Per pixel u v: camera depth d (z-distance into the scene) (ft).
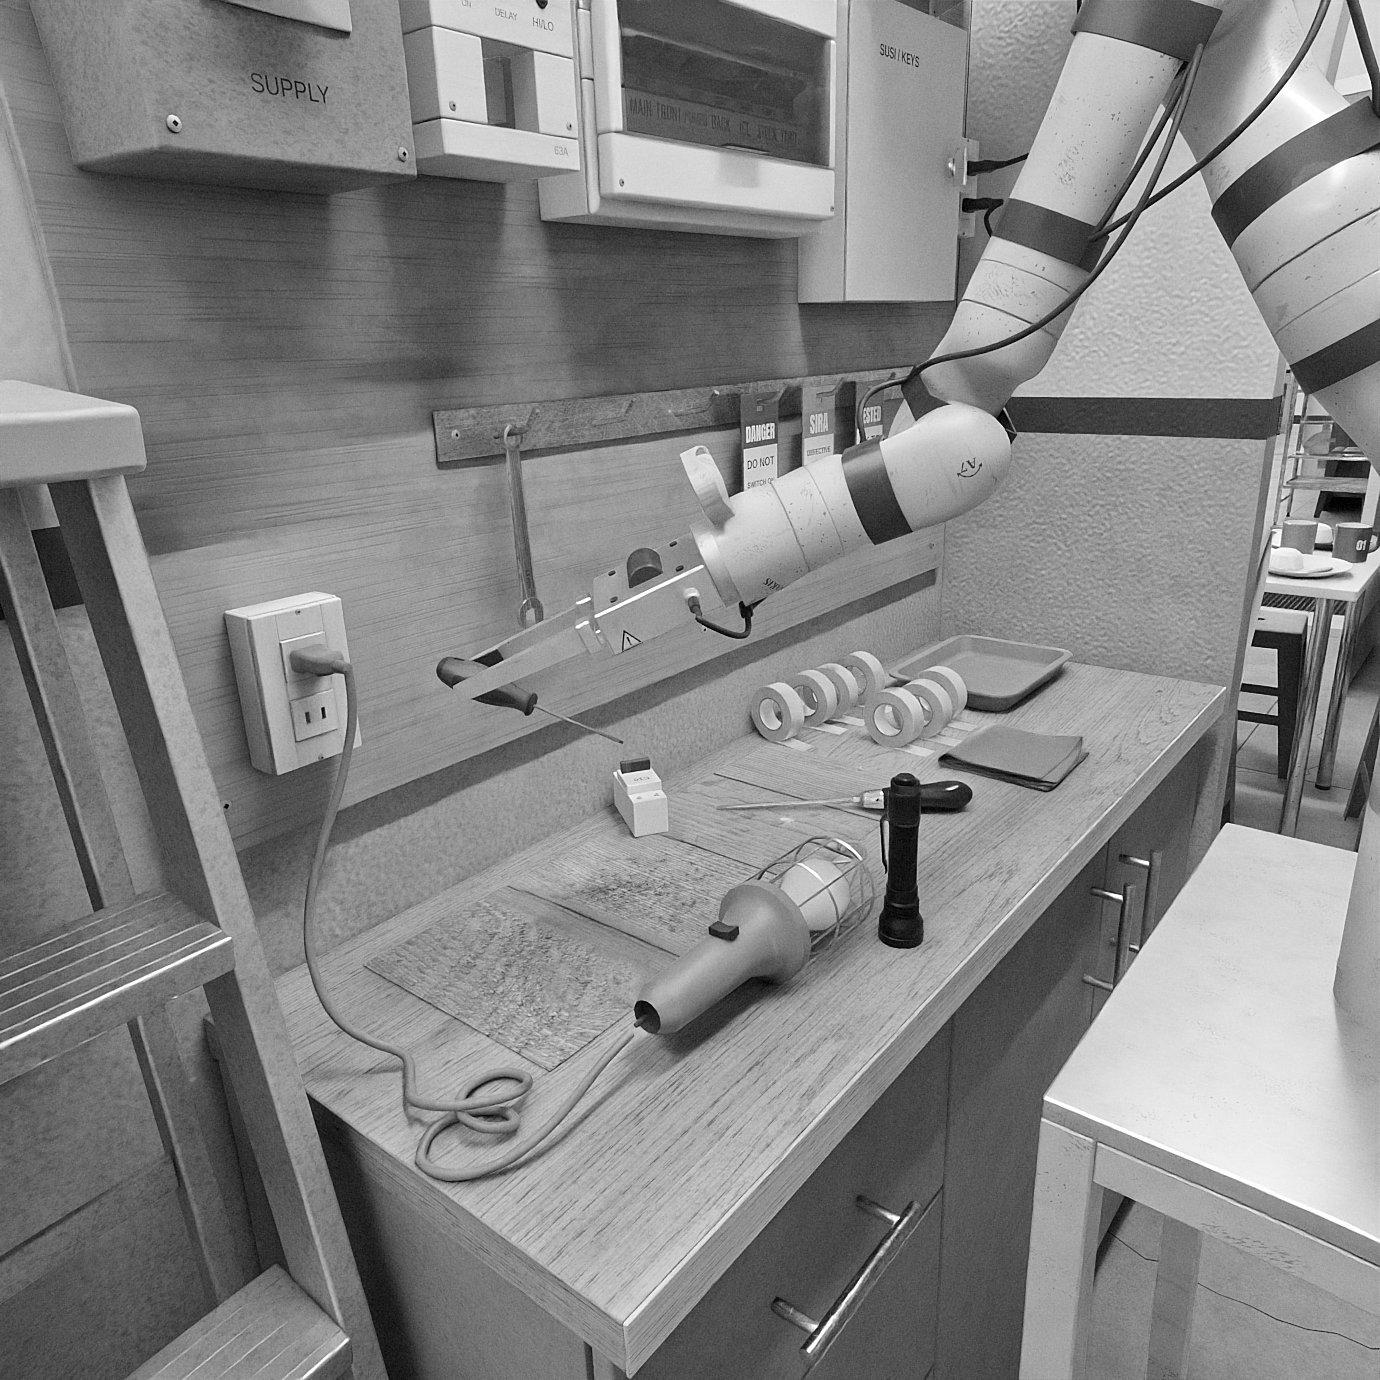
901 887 2.726
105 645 1.962
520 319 2.926
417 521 2.773
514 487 2.900
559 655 2.422
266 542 2.456
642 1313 1.775
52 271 2.025
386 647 2.766
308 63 2.008
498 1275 2.006
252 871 2.629
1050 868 3.154
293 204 2.367
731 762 3.986
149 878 2.426
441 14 2.264
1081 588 5.019
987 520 5.221
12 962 1.861
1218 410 4.458
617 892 3.072
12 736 2.150
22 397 1.797
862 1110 2.347
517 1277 1.934
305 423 2.480
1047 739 3.982
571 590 3.266
